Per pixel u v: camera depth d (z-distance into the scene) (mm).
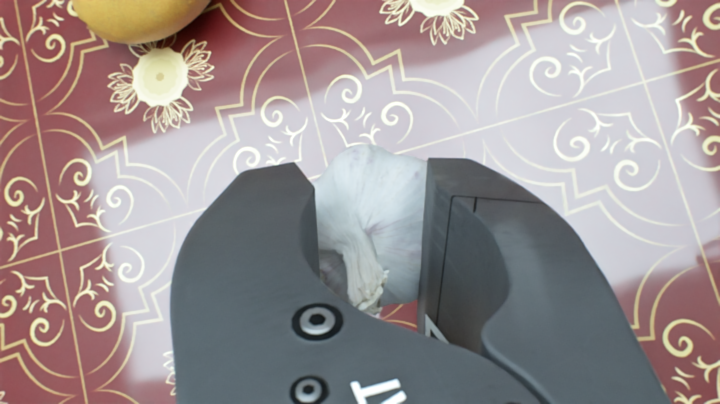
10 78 376
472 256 121
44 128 368
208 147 346
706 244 291
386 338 85
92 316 348
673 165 298
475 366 80
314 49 340
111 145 358
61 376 348
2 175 370
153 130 353
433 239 139
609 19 311
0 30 381
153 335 340
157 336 339
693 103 299
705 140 296
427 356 82
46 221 361
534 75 315
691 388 286
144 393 337
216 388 77
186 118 350
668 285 292
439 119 322
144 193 350
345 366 80
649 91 303
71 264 354
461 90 321
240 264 101
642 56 306
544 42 316
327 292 93
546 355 82
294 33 343
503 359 81
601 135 305
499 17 322
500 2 322
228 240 108
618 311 89
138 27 314
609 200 301
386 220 169
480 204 120
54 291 355
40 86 371
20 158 369
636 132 302
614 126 305
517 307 90
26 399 351
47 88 370
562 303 90
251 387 78
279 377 79
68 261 355
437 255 139
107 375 343
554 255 101
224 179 342
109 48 365
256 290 94
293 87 340
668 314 291
